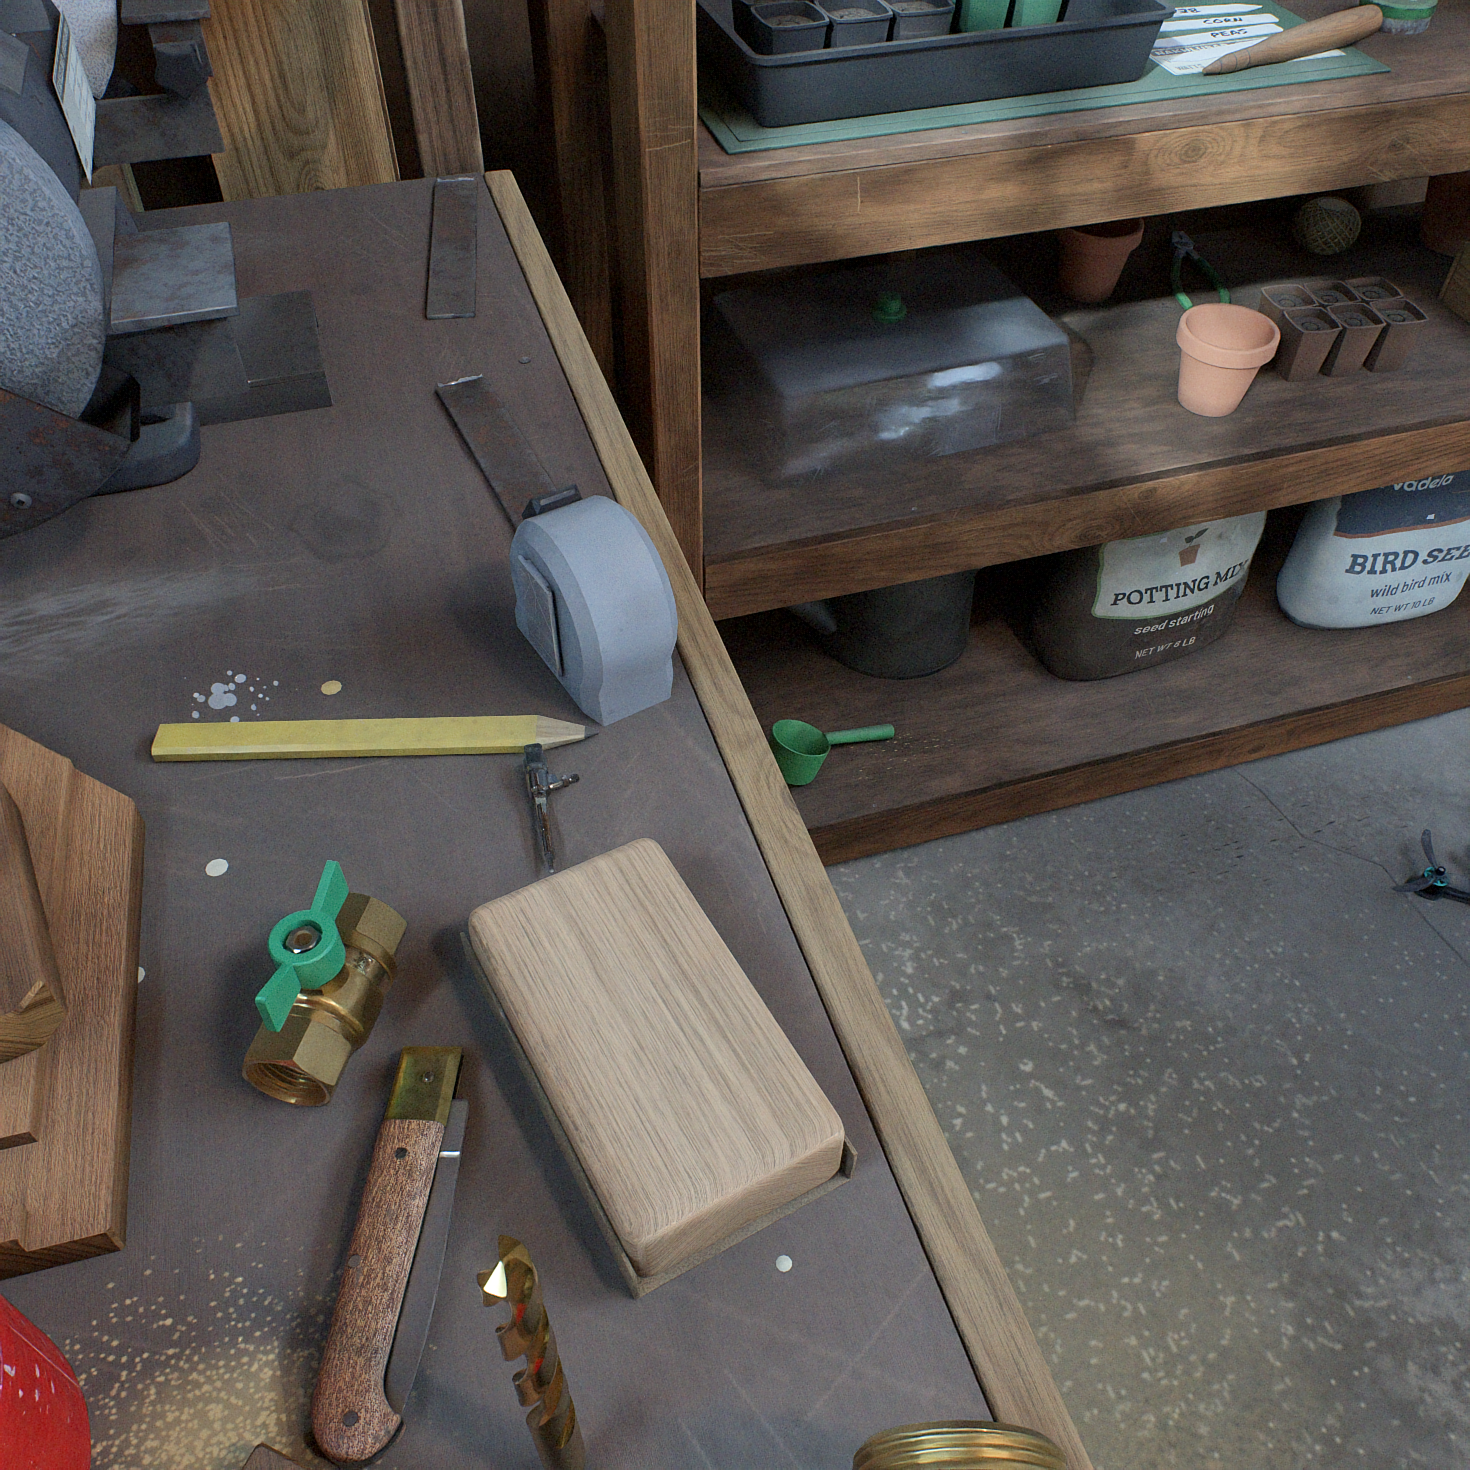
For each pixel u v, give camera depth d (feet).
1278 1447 3.526
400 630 1.666
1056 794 4.904
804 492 3.743
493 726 1.519
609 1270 1.111
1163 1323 3.747
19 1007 1.140
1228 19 3.409
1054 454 3.889
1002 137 2.934
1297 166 3.232
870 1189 1.163
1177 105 3.053
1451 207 4.658
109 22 2.071
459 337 2.165
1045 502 3.795
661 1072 1.131
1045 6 3.266
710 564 3.567
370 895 1.378
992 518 3.773
